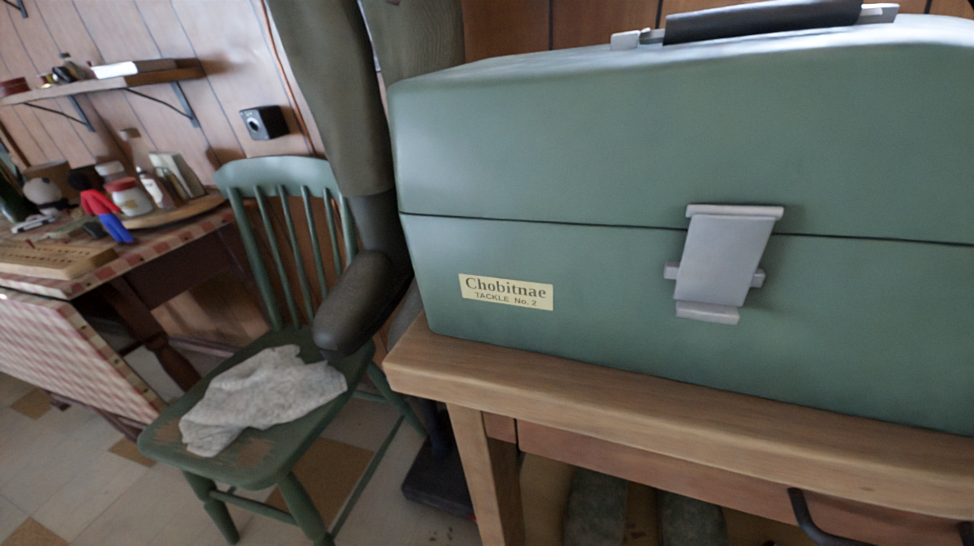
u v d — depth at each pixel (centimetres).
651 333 23.0
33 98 80.6
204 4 72.0
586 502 63.7
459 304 27.8
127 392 76.9
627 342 24.1
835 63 14.0
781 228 17.1
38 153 118.8
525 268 23.6
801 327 19.4
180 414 76.4
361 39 48.5
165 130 94.7
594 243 20.8
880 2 43.9
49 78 90.1
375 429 119.9
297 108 74.9
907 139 14.2
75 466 121.3
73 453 125.6
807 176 15.9
